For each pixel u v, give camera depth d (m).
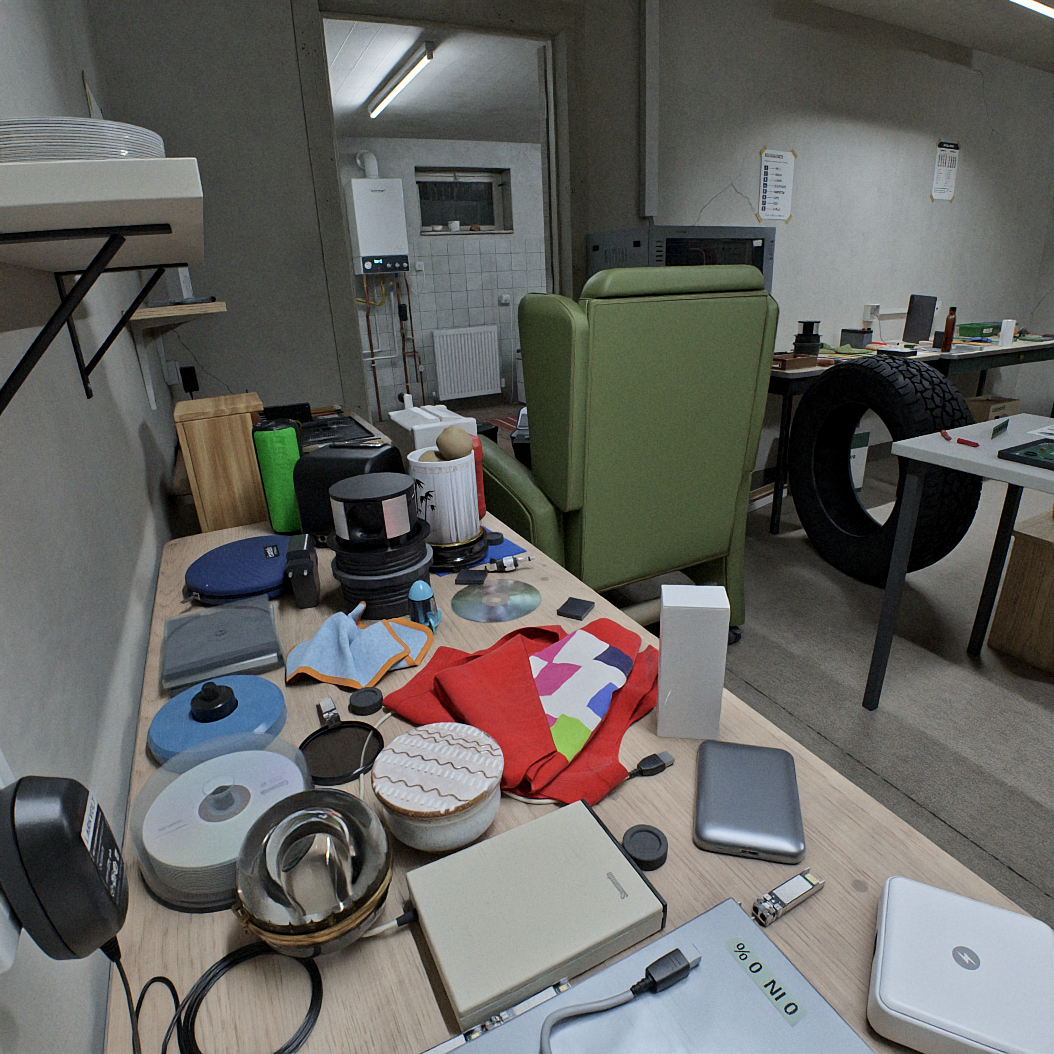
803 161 2.878
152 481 1.179
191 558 1.008
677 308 1.438
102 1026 0.362
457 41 2.983
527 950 0.362
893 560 1.526
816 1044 0.279
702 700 0.547
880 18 2.782
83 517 0.627
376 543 0.763
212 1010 0.355
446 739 0.490
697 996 0.305
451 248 5.427
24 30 0.729
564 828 0.446
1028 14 2.489
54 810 0.216
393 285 5.312
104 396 0.872
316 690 0.659
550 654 0.665
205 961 0.385
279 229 2.027
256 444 1.028
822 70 2.763
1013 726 1.578
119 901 0.240
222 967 0.377
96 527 0.672
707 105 2.566
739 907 0.350
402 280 5.331
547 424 1.512
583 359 1.380
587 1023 0.296
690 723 0.558
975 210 3.550
